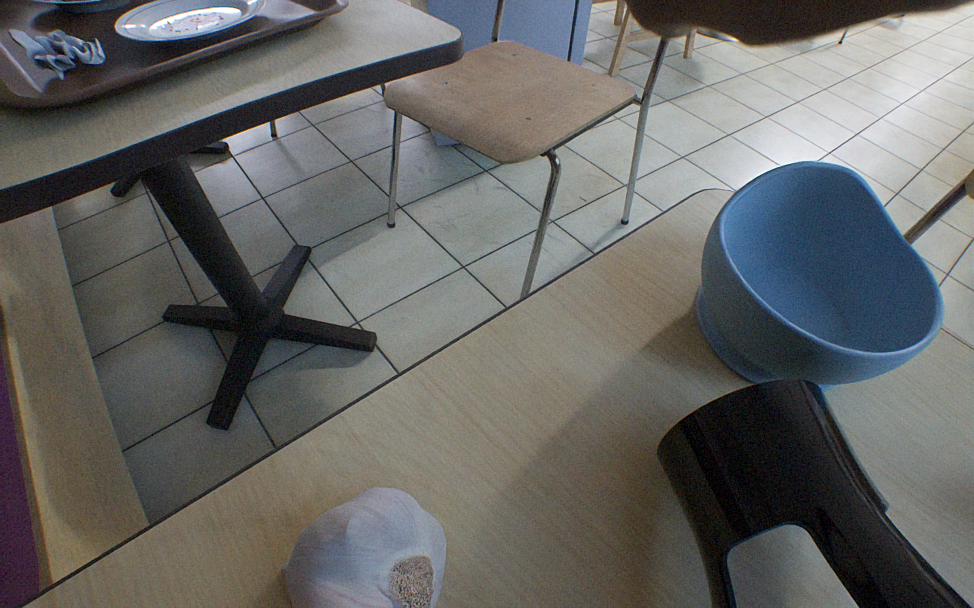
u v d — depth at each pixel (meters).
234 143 1.562
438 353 0.243
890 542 0.124
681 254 0.292
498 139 0.853
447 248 1.281
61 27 0.487
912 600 0.110
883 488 0.203
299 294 1.170
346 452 0.209
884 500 0.143
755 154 1.644
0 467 0.470
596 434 0.219
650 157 1.580
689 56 2.115
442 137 1.515
